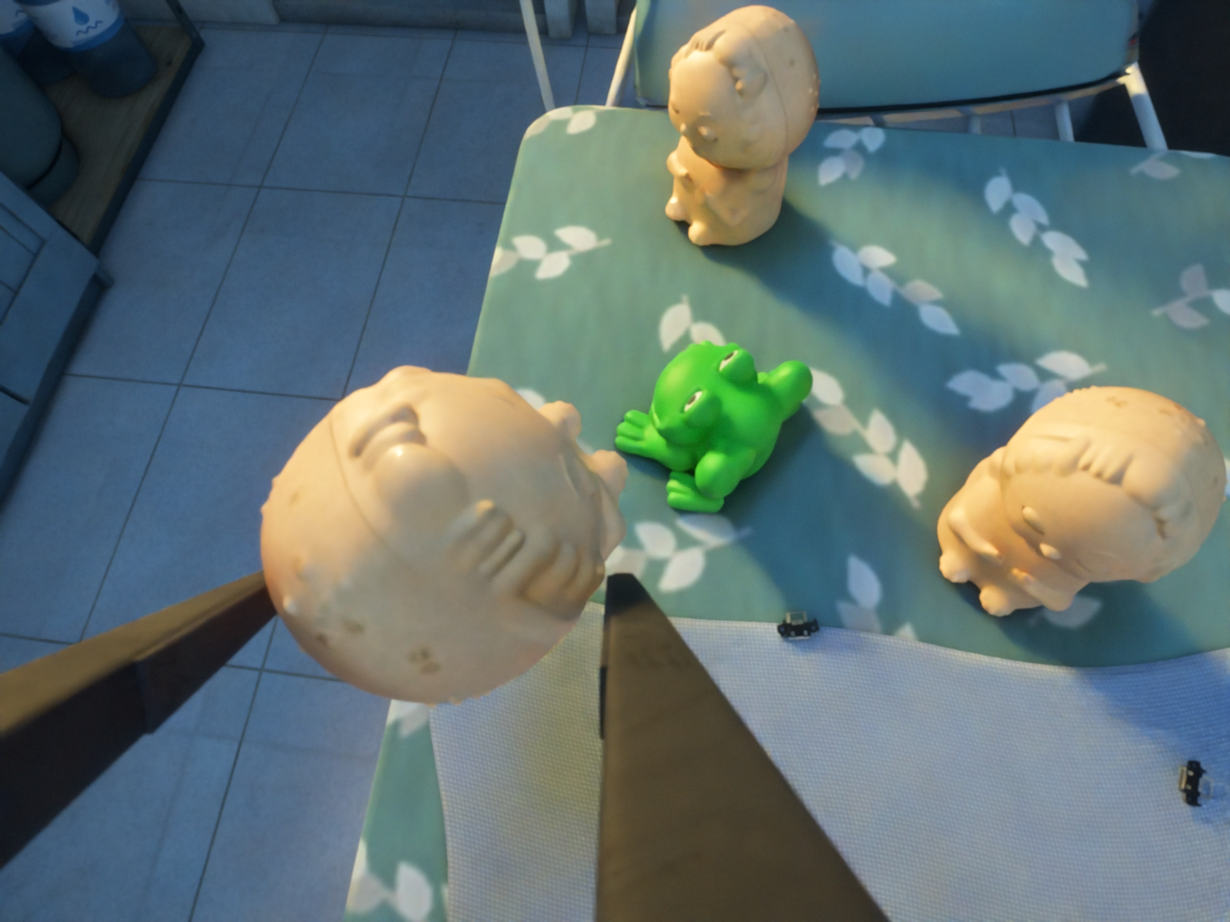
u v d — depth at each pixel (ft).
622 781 0.213
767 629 0.862
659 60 1.156
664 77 1.181
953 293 1.044
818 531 0.911
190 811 3.476
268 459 4.196
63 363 4.466
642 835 0.188
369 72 5.422
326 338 4.508
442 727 0.829
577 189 1.136
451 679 0.364
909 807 0.785
